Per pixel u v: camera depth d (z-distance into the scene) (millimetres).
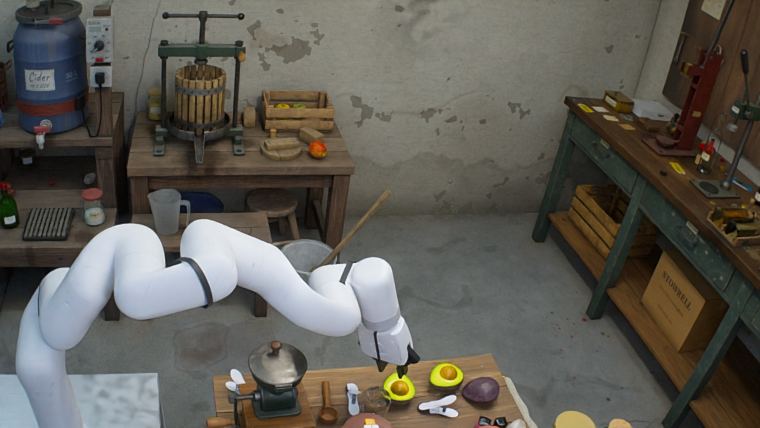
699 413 2232
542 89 3334
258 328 2632
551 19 3117
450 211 3620
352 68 3006
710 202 2357
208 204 2980
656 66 3296
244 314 2690
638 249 3104
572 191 3783
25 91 2199
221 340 2534
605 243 3202
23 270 2652
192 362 2402
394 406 1387
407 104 3186
